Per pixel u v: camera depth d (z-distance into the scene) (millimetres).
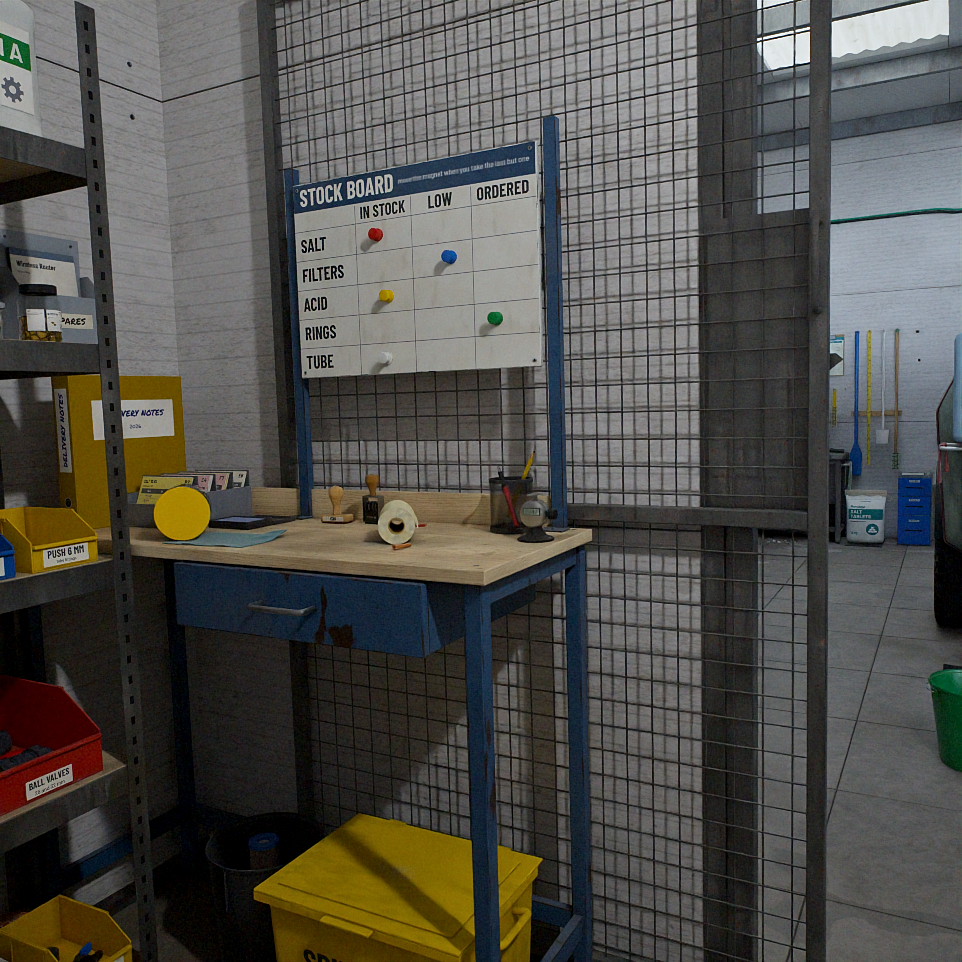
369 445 1911
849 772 2636
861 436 6812
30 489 1827
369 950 1442
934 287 6471
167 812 2119
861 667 3633
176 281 2145
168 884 2126
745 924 1609
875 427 6757
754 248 1462
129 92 2028
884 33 5069
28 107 1432
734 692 1539
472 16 1700
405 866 1592
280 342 1940
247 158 2000
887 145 6536
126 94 2021
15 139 1364
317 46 1878
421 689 1906
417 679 1908
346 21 1836
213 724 2230
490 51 1647
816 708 1458
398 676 1932
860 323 6739
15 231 1785
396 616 1296
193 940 1898
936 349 6507
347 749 2023
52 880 1827
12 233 1780
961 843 2206
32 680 1782
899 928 1866
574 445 1678
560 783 1762
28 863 1809
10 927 1606
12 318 1747
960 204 6346
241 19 1970
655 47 1532
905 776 2597
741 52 1469
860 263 6699
